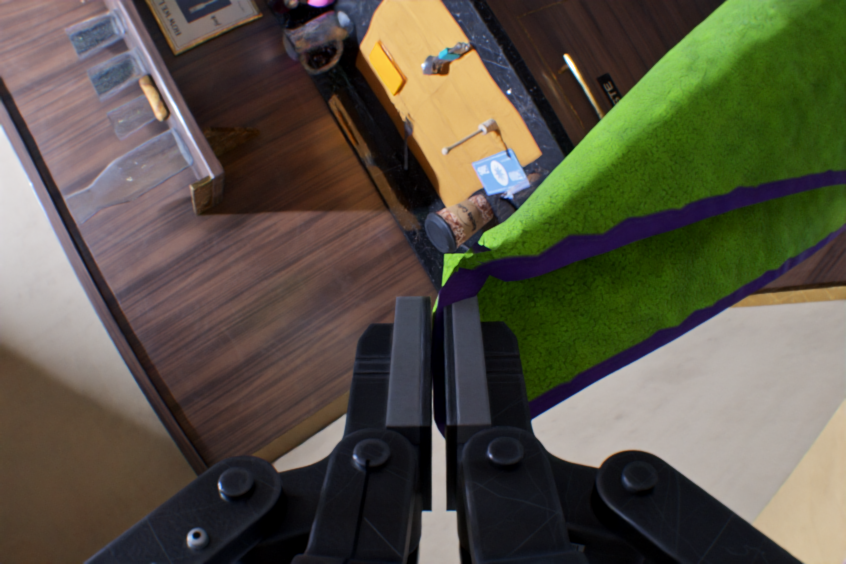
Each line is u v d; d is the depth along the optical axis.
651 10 0.981
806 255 0.176
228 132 1.094
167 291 1.161
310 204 1.276
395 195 1.331
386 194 1.324
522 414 0.093
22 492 1.054
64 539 1.077
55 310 1.108
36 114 1.071
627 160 0.129
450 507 0.098
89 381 1.126
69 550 1.078
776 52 0.142
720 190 0.134
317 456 1.110
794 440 0.397
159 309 1.153
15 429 1.059
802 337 0.519
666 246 0.144
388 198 1.325
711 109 0.135
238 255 1.217
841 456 0.394
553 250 0.120
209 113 1.207
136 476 1.147
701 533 0.066
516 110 0.884
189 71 1.194
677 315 0.147
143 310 1.141
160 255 1.159
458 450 0.087
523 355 0.132
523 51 0.868
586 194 0.124
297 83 1.278
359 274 1.305
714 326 0.673
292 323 1.249
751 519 0.355
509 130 0.928
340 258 1.292
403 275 1.339
